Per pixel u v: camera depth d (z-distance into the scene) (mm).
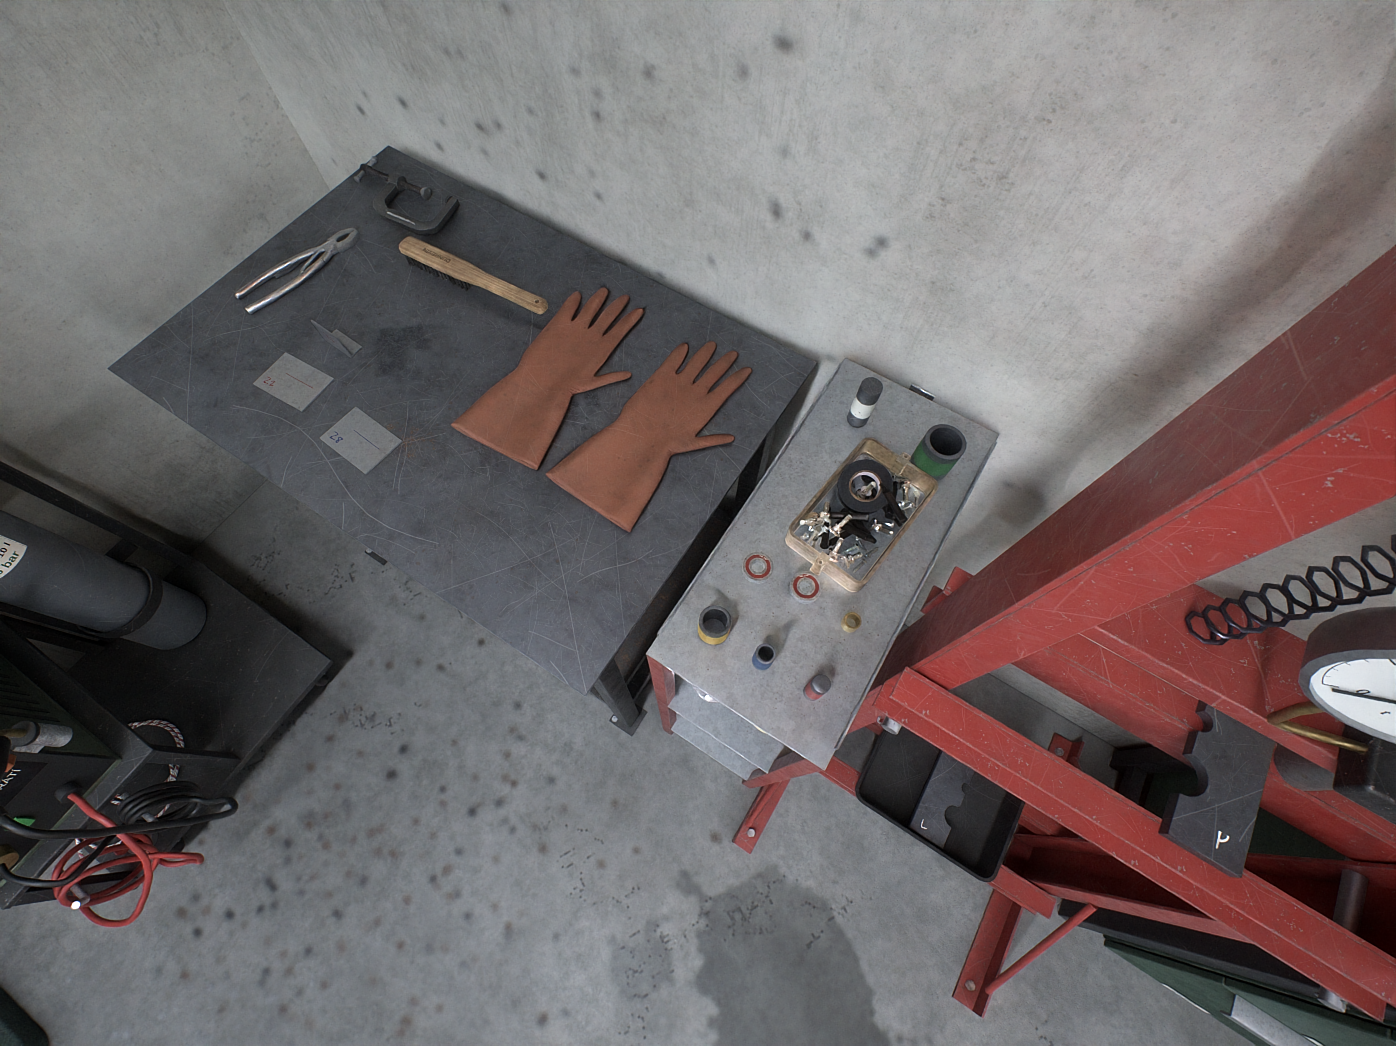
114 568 1283
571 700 1597
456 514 901
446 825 1479
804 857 1464
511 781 1519
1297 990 885
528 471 930
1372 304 280
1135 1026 1347
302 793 1501
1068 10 538
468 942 1387
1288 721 447
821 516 834
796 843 1476
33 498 1343
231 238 1417
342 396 977
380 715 1575
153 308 1355
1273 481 304
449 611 1684
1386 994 623
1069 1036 1338
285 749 1540
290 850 1453
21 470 1298
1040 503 1033
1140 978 1381
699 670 778
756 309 1044
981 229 729
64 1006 1331
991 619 556
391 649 1641
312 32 1116
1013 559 591
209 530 1755
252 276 1071
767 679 775
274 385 980
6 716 1038
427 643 1649
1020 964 1270
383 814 1486
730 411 978
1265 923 645
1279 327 639
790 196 836
